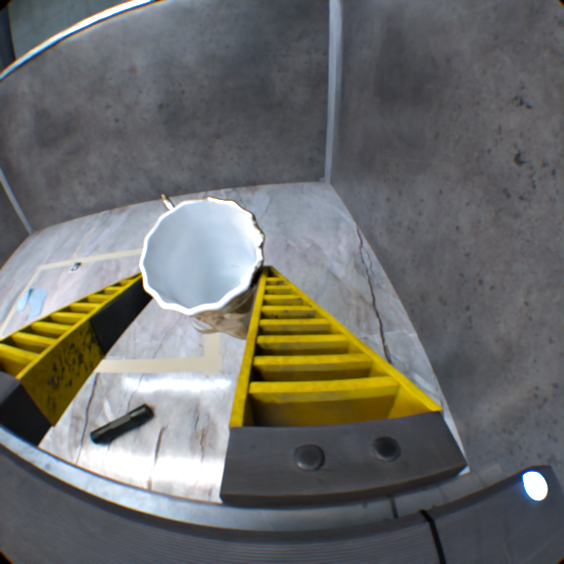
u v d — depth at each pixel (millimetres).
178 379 386
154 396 361
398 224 470
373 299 504
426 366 387
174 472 275
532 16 69
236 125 747
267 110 722
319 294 519
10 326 445
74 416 313
